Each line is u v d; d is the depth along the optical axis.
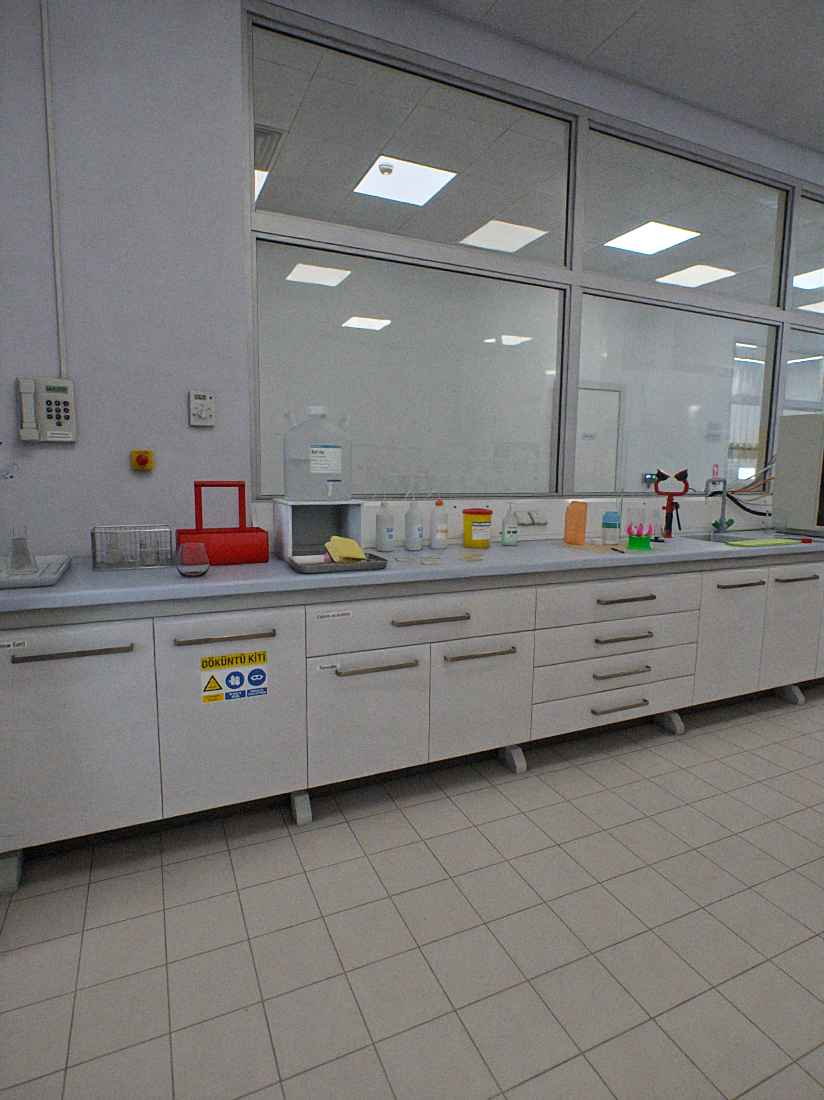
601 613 2.425
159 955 1.492
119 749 1.726
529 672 2.310
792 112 3.355
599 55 2.920
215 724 1.832
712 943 1.551
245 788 1.897
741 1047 1.267
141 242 2.151
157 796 1.787
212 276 2.263
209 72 2.171
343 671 1.987
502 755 2.514
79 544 2.190
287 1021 1.319
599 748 2.642
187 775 1.816
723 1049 1.262
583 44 2.846
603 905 1.686
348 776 2.043
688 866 1.856
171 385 2.251
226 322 2.304
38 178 2.001
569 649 2.379
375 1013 1.341
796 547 2.839
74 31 1.989
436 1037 1.286
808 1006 1.366
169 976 1.431
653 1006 1.365
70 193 2.043
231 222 2.266
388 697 2.069
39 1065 1.209
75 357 2.111
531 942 1.550
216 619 1.795
